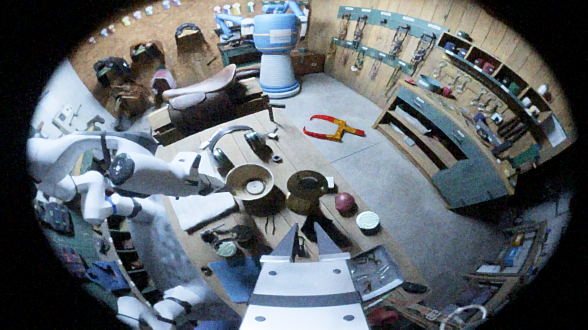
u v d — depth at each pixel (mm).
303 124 1854
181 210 534
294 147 741
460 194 1131
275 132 782
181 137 913
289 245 158
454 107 991
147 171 188
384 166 1612
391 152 1712
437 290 793
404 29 886
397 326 526
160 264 419
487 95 736
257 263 467
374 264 473
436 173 1435
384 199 1421
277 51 1374
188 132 830
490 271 589
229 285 392
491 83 619
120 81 1117
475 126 877
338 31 1581
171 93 662
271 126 802
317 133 1703
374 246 491
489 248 981
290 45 1326
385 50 1345
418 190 1477
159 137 786
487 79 629
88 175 252
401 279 409
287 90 1979
